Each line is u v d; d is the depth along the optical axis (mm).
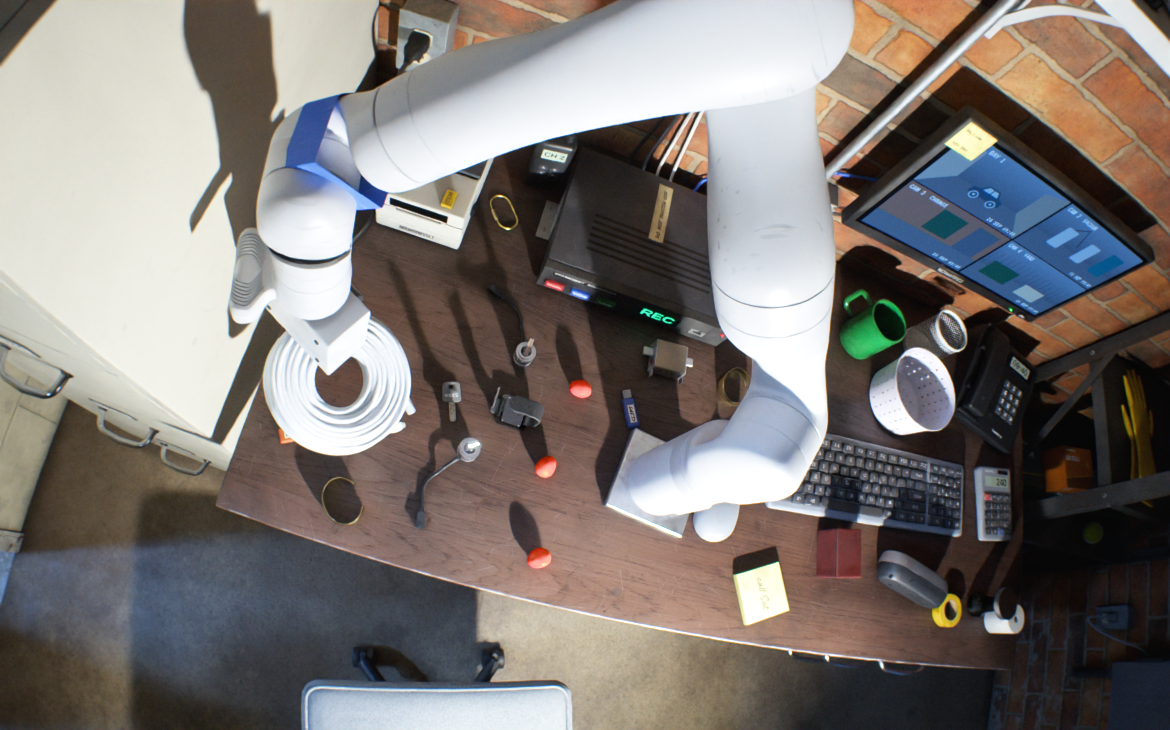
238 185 579
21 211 269
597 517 827
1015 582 1025
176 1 345
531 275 916
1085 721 1378
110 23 286
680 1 253
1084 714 1393
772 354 448
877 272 1132
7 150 240
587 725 1387
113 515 1192
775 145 366
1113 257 778
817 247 388
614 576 806
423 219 829
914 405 1070
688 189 985
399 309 836
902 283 1143
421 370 818
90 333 384
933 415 1026
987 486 1051
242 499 690
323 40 650
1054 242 797
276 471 715
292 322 577
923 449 1048
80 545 1139
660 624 802
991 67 662
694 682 1502
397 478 762
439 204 805
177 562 1215
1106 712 1324
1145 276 898
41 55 238
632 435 864
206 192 513
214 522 1276
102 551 1156
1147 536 1429
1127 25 330
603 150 1006
